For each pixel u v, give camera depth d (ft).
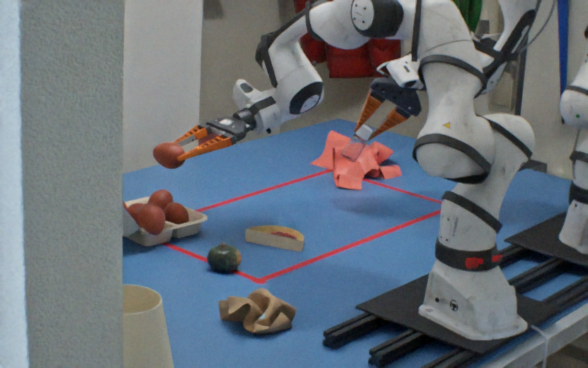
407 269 8.582
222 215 9.495
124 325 5.224
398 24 7.465
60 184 4.222
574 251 8.744
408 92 9.274
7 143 4.088
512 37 8.879
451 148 7.032
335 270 8.501
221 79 14.816
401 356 7.182
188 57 11.100
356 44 8.157
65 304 4.380
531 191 10.484
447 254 7.411
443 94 7.238
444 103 7.205
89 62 4.183
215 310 7.736
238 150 11.251
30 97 4.023
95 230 4.405
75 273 4.381
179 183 10.217
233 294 8.002
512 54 9.017
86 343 4.509
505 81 13.364
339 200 9.991
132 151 10.862
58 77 4.094
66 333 4.418
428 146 7.075
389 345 7.158
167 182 10.228
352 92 14.924
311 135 11.874
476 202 7.310
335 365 7.060
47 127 4.113
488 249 7.407
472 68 7.270
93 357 4.555
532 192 10.458
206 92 14.674
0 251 4.263
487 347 7.106
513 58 9.065
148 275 8.238
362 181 10.520
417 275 8.481
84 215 4.346
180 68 11.058
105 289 4.518
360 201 9.993
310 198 10.005
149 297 5.527
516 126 7.309
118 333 4.628
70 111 4.174
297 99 8.658
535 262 8.825
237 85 8.896
